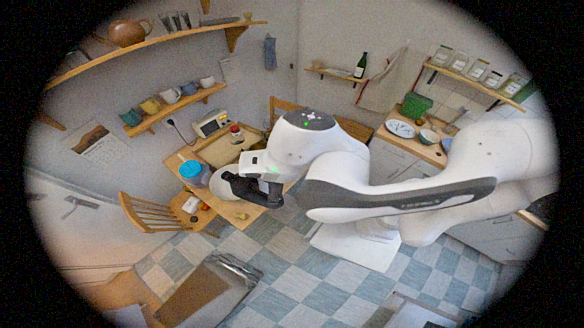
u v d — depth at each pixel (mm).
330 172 206
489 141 116
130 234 813
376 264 559
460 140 149
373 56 875
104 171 608
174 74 625
